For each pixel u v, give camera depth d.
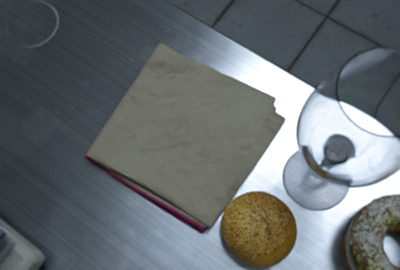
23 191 0.495
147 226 0.473
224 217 0.448
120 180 0.488
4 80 0.537
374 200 0.427
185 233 0.468
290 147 0.487
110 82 0.526
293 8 1.535
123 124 0.492
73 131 0.511
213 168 0.477
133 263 0.463
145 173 0.478
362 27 1.495
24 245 0.433
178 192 0.469
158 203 0.477
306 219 0.464
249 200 0.443
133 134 0.494
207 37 0.534
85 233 0.476
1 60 0.545
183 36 0.537
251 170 0.476
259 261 0.433
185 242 0.466
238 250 0.436
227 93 0.502
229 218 0.441
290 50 1.490
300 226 0.462
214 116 0.495
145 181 0.472
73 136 0.509
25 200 0.491
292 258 0.453
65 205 0.487
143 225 0.474
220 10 1.554
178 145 0.488
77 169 0.498
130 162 0.484
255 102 0.496
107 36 0.545
